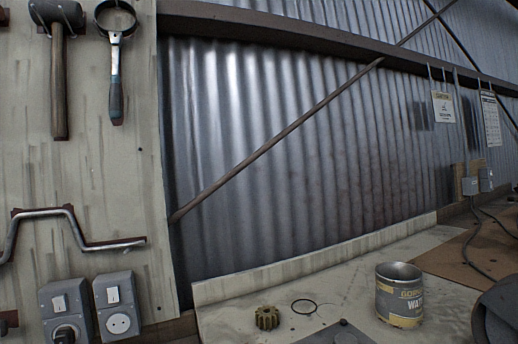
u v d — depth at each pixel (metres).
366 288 0.564
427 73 1.181
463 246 0.678
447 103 1.088
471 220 0.946
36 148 0.447
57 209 0.450
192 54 0.722
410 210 1.104
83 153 0.482
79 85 0.485
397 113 1.089
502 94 1.735
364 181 0.976
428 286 0.520
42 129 0.453
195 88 0.719
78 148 0.479
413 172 1.106
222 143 0.740
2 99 0.425
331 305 0.516
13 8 0.437
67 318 0.410
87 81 0.492
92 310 0.465
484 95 1.300
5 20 0.431
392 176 1.057
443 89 1.308
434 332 0.373
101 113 0.500
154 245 0.526
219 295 0.586
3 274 0.408
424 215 0.937
